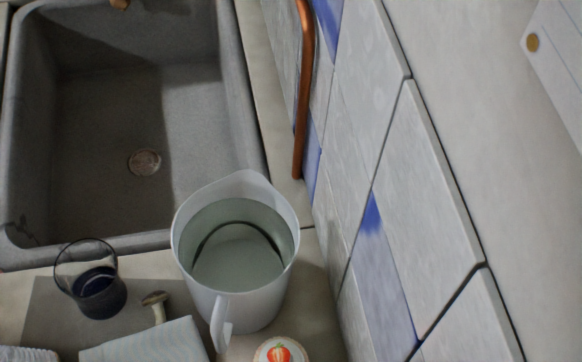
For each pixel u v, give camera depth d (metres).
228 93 1.168
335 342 0.788
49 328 0.780
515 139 0.307
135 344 0.756
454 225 0.378
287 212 0.718
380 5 0.475
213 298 0.663
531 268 0.308
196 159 1.165
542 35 0.267
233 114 1.104
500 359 0.336
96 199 1.107
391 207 0.504
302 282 0.832
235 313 0.700
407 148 0.446
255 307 0.693
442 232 0.400
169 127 1.205
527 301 0.316
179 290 0.818
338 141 0.664
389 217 0.514
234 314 0.703
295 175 0.914
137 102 1.237
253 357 0.772
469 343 0.377
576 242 0.265
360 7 0.512
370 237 0.584
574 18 0.242
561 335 0.287
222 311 0.636
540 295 0.302
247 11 1.126
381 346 0.597
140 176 1.139
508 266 0.333
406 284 0.491
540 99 0.279
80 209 1.094
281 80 1.011
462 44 0.352
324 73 0.686
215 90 1.263
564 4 0.247
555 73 0.261
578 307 0.270
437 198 0.400
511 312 0.336
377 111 0.506
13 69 1.023
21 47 1.056
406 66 0.440
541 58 0.270
